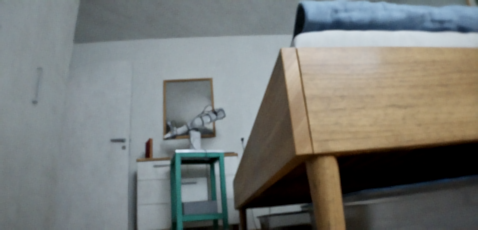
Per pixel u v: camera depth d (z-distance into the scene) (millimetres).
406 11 767
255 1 3502
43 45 2068
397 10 770
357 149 490
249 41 4116
